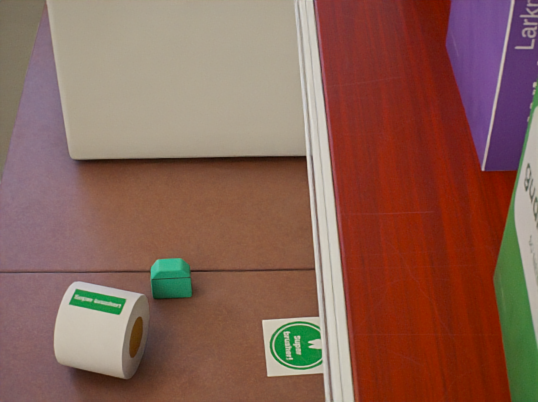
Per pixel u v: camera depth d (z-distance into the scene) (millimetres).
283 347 991
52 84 1284
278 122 1139
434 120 455
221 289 1045
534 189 325
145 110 1121
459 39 464
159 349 990
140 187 1151
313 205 456
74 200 1135
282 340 997
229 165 1177
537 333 315
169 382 962
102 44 1059
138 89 1101
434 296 382
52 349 987
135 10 1031
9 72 2013
